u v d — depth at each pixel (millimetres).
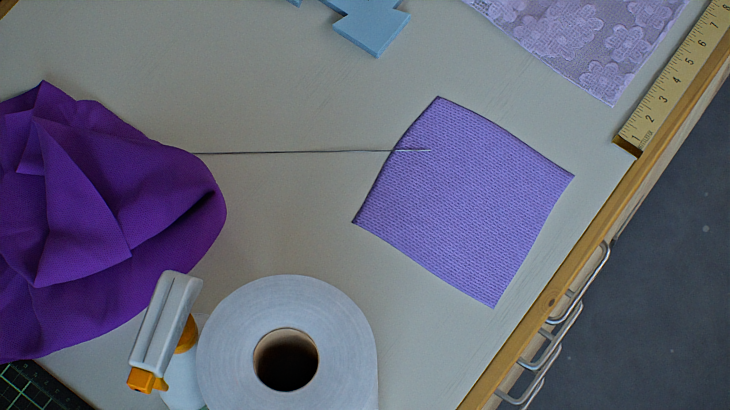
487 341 1085
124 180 1122
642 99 1170
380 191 1139
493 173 1146
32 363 1076
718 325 1995
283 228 1127
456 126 1164
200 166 1106
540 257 1115
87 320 1074
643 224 2064
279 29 1205
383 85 1181
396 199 1136
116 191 1123
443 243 1120
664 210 2073
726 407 1942
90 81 1185
